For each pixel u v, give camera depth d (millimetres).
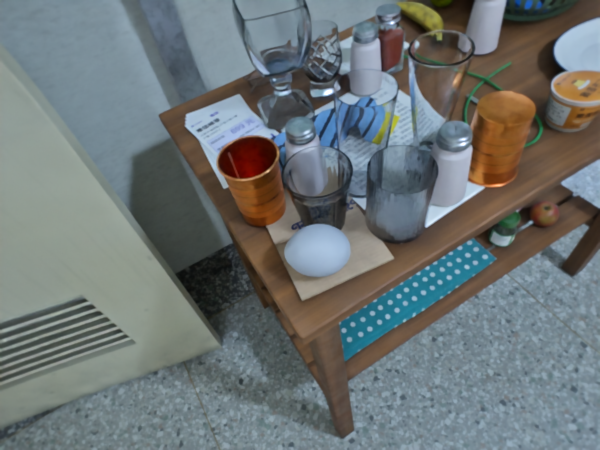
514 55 738
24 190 654
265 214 557
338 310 492
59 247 760
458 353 1154
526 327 1174
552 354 1124
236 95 777
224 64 907
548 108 611
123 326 1004
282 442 1078
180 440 1114
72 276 825
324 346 595
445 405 1081
